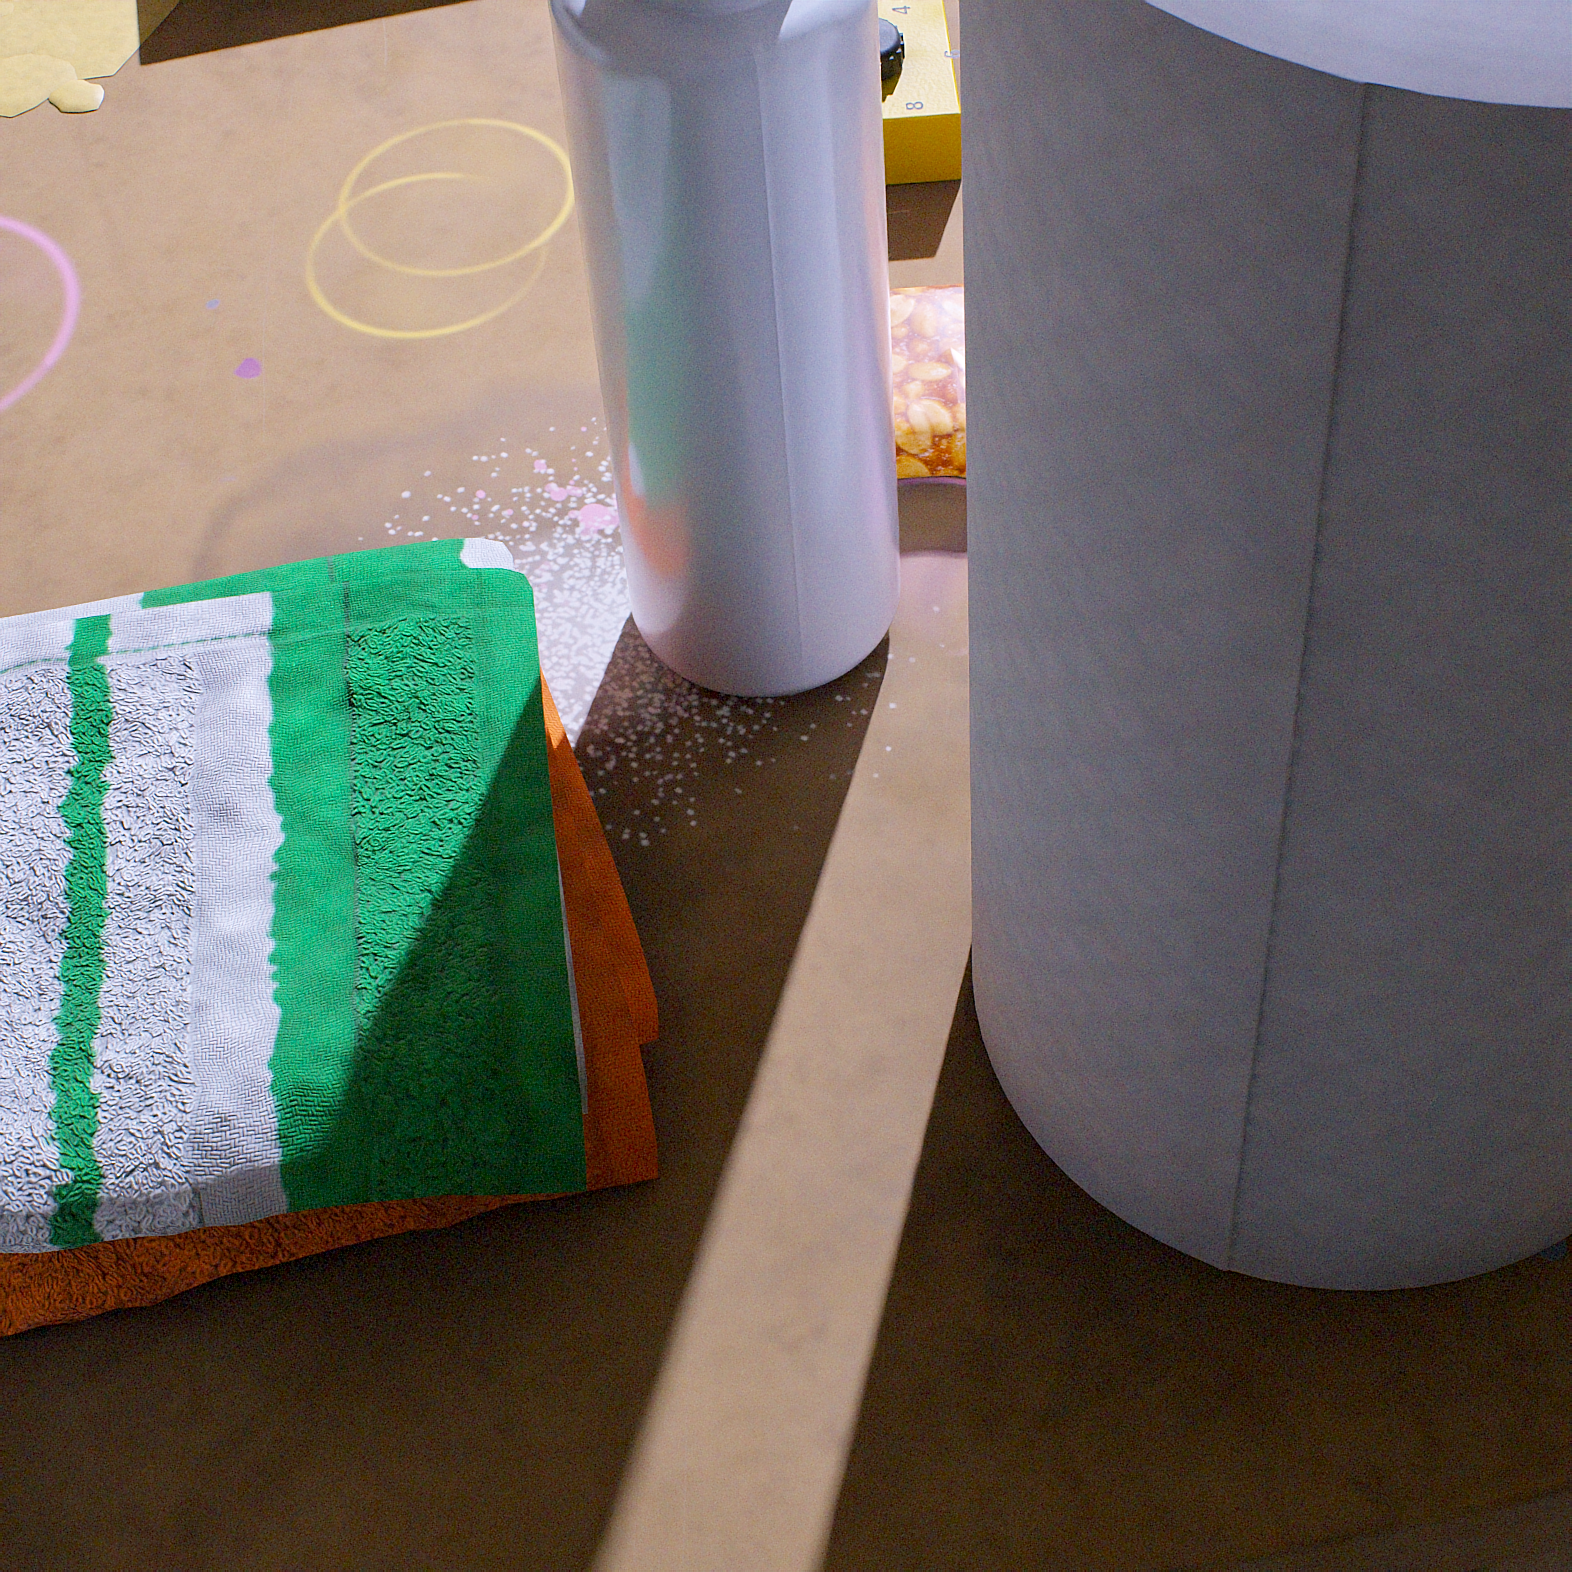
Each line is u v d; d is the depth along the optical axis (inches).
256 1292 18.71
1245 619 13.96
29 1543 17.69
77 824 19.56
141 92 26.33
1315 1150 17.10
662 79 17.06
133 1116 17.88
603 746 21.31
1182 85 11.89
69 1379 18.38
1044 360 13.90
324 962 18.52
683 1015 19.85
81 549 22.83
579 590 22.25
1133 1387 17.97
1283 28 11.58
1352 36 11.53
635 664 21.74
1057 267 13.34
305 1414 18.16
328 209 25.14
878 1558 17.37
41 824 19.58
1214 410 13.08
